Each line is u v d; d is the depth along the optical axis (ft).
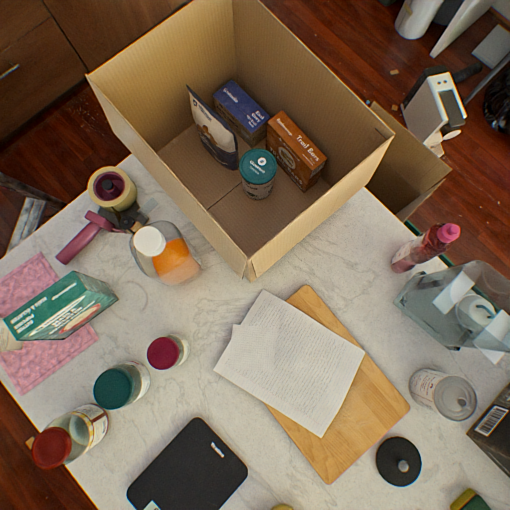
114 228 2.799
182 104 2.658
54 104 6.287
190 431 2.470
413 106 5.960
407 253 2.438
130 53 1.977
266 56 2.307
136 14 5.847
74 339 2.626
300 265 2.764
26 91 5.486
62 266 2.745
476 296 2.198
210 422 2.537
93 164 6.112
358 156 2.238
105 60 6.086
